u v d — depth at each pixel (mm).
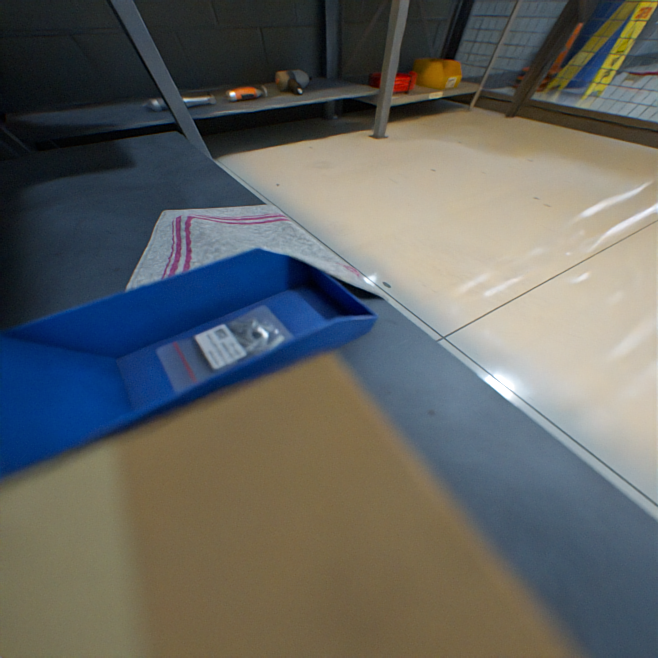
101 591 54
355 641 50
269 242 384
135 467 69
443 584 55
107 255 382
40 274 356
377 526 61
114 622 51
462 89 1361
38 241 405
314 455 70
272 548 59
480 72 1708
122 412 219
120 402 226
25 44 803
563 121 1284
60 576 55
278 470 68
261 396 81
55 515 62
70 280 348
